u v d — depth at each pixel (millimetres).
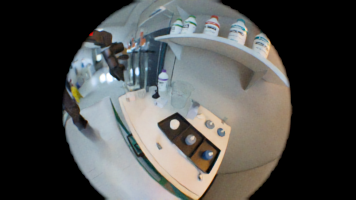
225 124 402
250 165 282
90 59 2274
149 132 268
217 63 311
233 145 408
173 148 241
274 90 116
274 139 129
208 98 452
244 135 324
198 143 272
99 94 1423
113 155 131
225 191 282
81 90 1213
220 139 306
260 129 225
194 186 136
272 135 147
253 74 189
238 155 383
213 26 135
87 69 1740
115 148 150
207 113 447
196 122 367
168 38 254
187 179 156
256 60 89
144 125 286
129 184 87
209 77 386
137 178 110
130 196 58
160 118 337
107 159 111
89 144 103
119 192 53
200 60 372
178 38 233
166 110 387
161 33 392
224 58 268
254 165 246
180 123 337
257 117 235
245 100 275
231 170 470
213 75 363
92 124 159
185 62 451
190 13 172
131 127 262
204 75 403
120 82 2217
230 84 311
